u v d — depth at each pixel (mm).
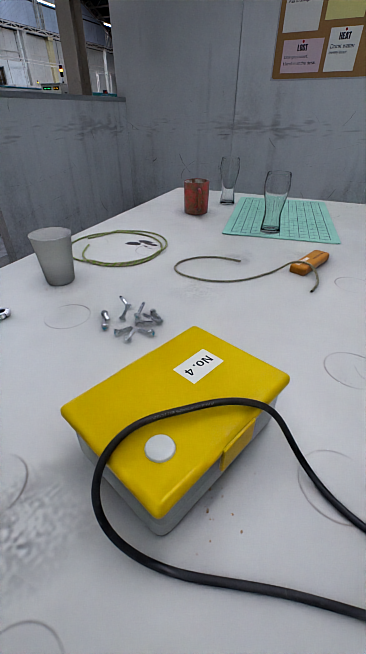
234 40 2148
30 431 321
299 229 859
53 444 309
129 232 836
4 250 2739
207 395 274
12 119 1788
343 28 1907
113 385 284
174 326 478
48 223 2203
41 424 329
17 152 1863
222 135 2488
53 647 192
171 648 192
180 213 1002
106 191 2698
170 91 2471
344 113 2119
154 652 190
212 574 222
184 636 196
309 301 541
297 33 2000
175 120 2569
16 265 666
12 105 1768
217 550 235
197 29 2197
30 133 1911
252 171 2539
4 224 1910
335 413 341
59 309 519
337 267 658
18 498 266
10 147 1816
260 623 201
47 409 345
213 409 261
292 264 628
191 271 641
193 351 324
